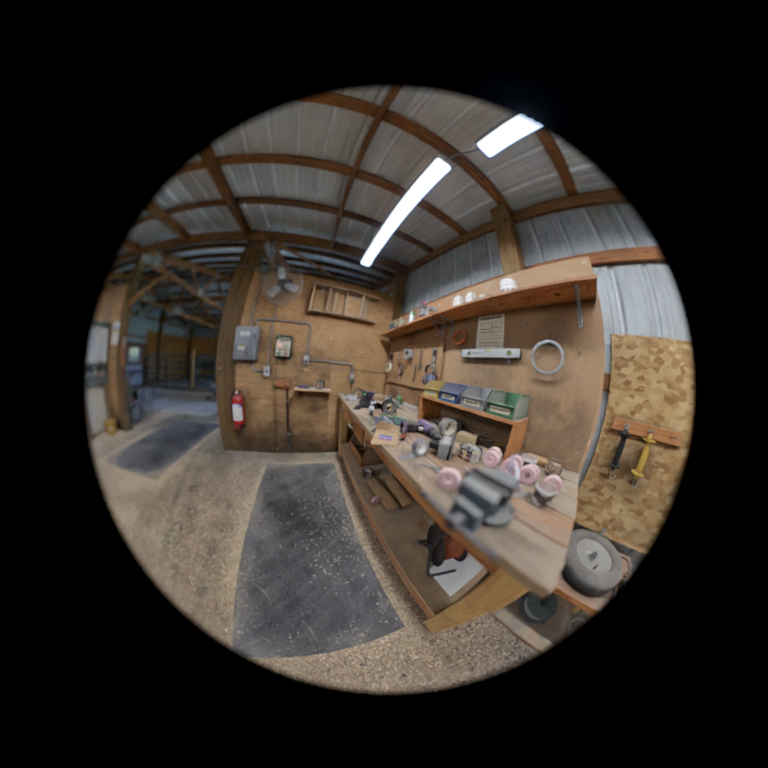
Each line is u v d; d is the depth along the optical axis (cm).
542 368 59.4
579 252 32.3
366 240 161.4
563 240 38.1
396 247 171.9
